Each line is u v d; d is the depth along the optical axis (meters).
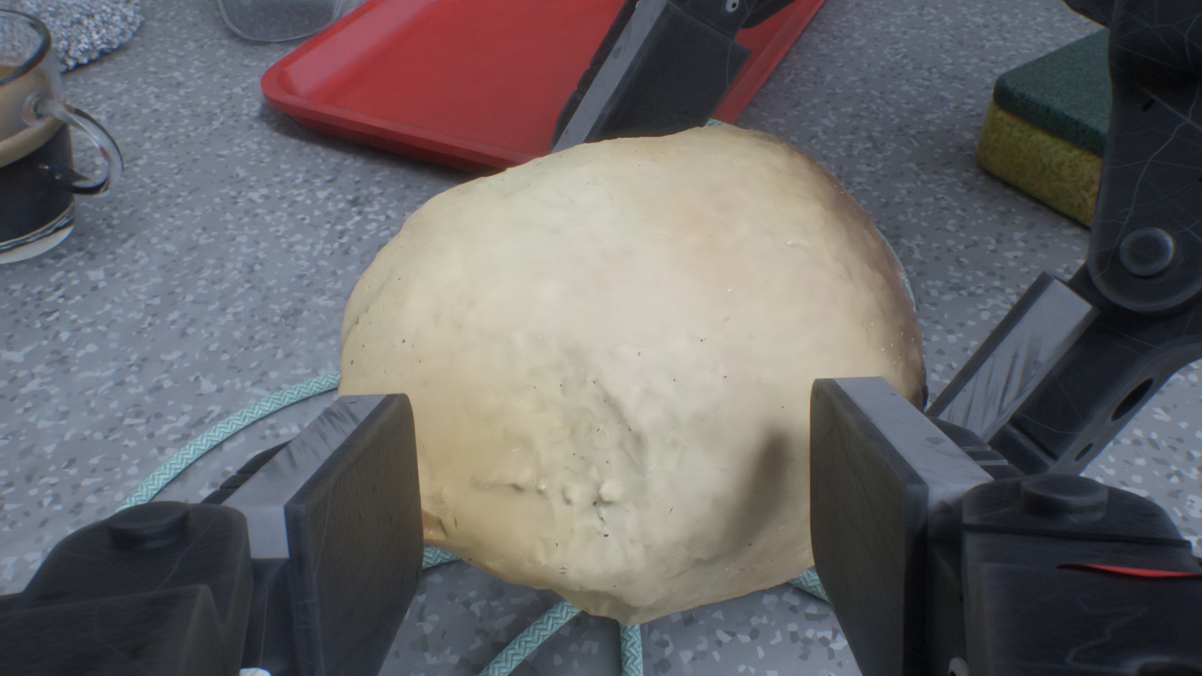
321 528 0.076
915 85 0.379
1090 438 0.113
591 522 0.116
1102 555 0.056
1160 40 0.099
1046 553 0.057
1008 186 0.328
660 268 0.115
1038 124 0.308
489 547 0.118
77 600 0.056
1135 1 0.101
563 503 0.116
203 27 0.437
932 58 0.394
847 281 0.121
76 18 0.429
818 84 0.382
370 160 0.353
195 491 0.244
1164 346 0.105
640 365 0.112
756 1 0.161
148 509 0.066
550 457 0.114
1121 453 0.243
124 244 0.321
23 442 0.258
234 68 0.408
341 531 0.082
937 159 0.341
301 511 0.073
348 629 0.082
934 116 0.362
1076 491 0.062
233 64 0.410
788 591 0.218
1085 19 0.414
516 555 0.118
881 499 0.078
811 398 0.107
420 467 0.116
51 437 0.259
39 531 0.237
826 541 0.102
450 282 0.115
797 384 0.116
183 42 0.427
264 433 0.258
